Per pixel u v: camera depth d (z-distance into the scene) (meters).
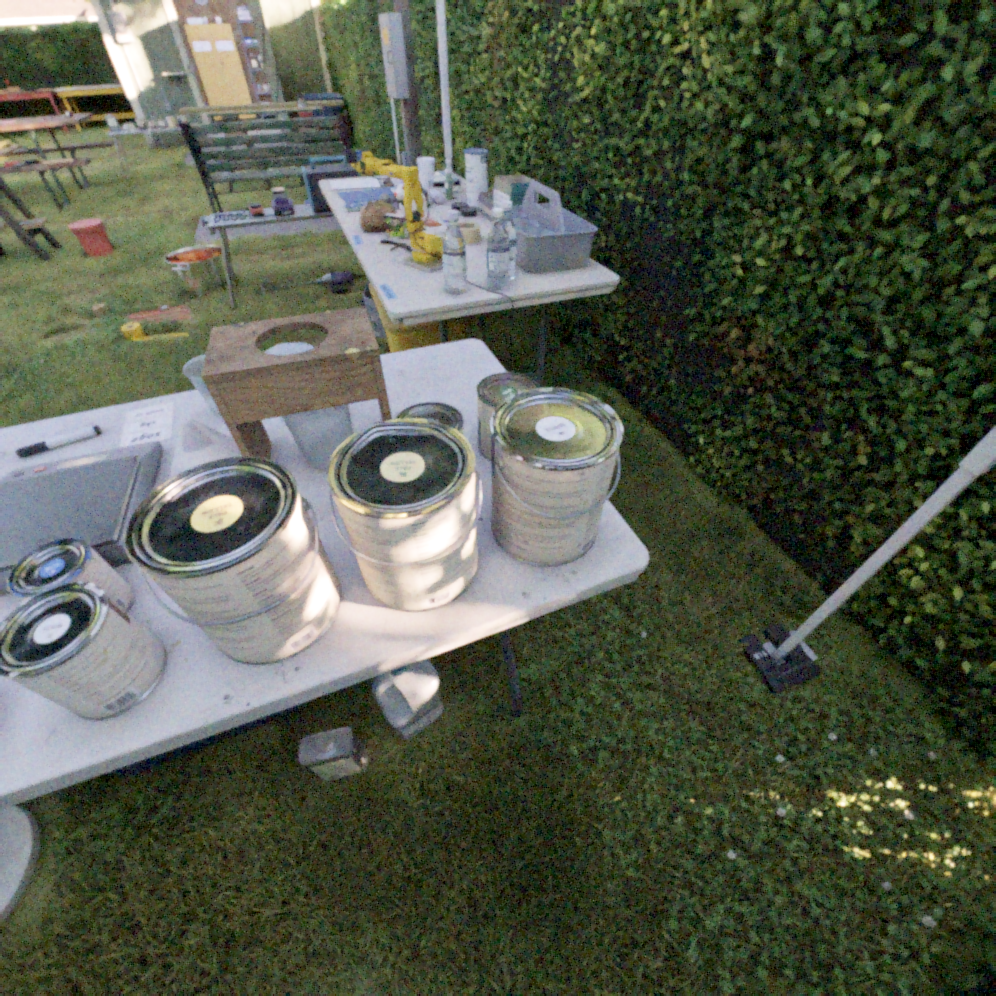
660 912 0.931
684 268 1.669
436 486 0.500
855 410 1.236
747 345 1.505
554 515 0.571
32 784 0.450
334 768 1.037
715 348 1.638
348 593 0.617
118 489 0.668
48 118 4.629
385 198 2.024
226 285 3.154
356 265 3.452
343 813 1.048
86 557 0.536
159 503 0.469
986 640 1.047
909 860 0.957
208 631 0.491
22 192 5.328
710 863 0.964
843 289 1.178
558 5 1.888
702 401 1.708
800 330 1.295
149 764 1.079
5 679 0.523
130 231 4.046
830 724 1.160
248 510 0.470
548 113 2.143
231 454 0.757
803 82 1.045
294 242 3.887
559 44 1.958
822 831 1.000
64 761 0.465
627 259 1.950
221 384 0.593
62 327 2.737
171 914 0.911
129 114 9.606
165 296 3.028
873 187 1.002
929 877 0.929
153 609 0.594
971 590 1.027
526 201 1.558
